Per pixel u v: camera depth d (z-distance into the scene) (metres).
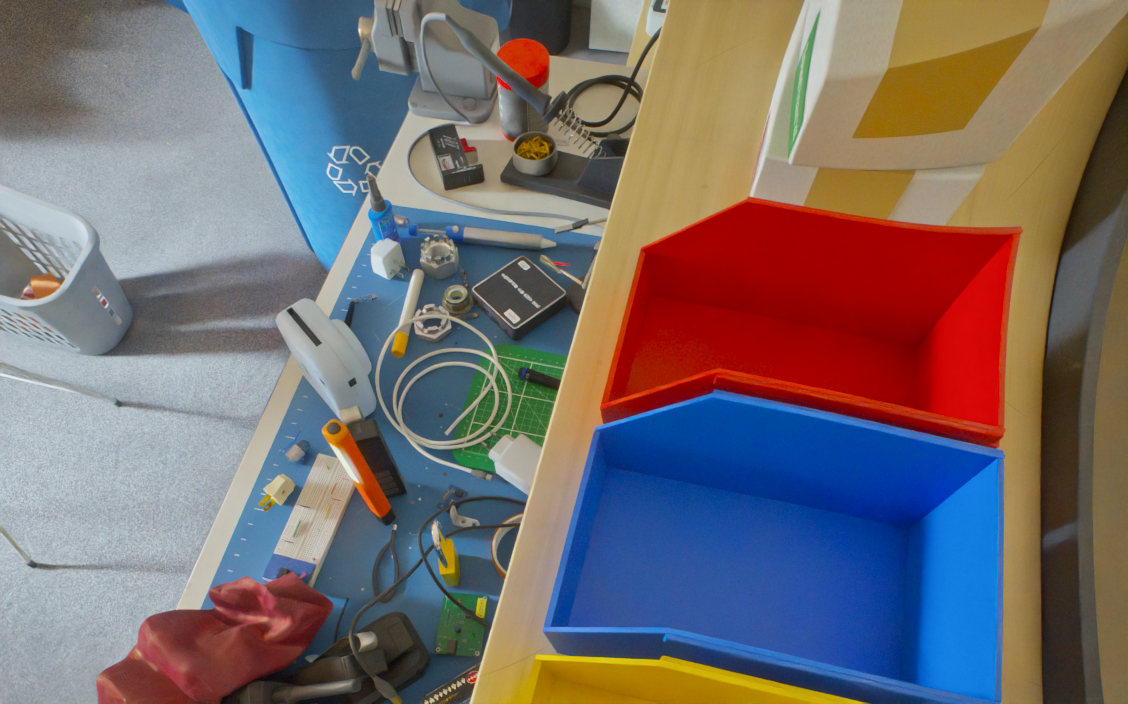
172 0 1.497
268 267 2.044
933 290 0.311
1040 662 0.293
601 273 0.376
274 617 0.598
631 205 0.394
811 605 0.301
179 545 1.725
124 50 2.356
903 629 0.295
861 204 0.354
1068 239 0.370
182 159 2.222
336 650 0.618
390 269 0.838
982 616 0.233
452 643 0.664
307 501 0.735
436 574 0.710
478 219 0.882
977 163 0.333
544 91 0.874
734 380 0.261
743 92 0.425
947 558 0.268
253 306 1.991
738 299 0.351
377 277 0.853
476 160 0.918
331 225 1.744
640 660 0.229
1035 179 0.387
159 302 2.013
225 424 1.848
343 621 0.695
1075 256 0.359
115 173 2.199
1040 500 0.322
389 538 0.726
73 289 1.718
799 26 0.375
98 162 2.211
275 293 2.005
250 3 1.264
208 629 0.603
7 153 2.203
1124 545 0.333
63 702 1.591
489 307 0.803
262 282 2.023
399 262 0.830
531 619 0.307
